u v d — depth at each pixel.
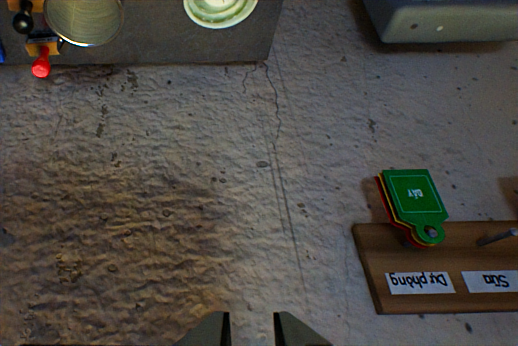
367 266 0.480
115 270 0.494
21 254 0.506
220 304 0.471
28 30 0.527
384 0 0.626
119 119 0.623
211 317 0.150
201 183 0.560
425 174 0.485
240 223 0.527
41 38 0.609
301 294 0.477
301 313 0.465
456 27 0.614
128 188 0.557
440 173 0.566
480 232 0.500
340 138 0.601
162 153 0.588
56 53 0.620
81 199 0.548
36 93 0.653
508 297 0.457
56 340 0.451
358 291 0.478
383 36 0.634
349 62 0.687
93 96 0.649
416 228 0.448
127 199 0.547
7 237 0.518
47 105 0.639
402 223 0.462
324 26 0.739
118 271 0.493
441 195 0.548
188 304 0.472
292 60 0.691
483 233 0.499
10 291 0.481
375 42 0.714
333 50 0.704
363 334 0.452
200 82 0.664
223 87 0.658
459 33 0.623
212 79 0.668
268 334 0.453
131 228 0.524
